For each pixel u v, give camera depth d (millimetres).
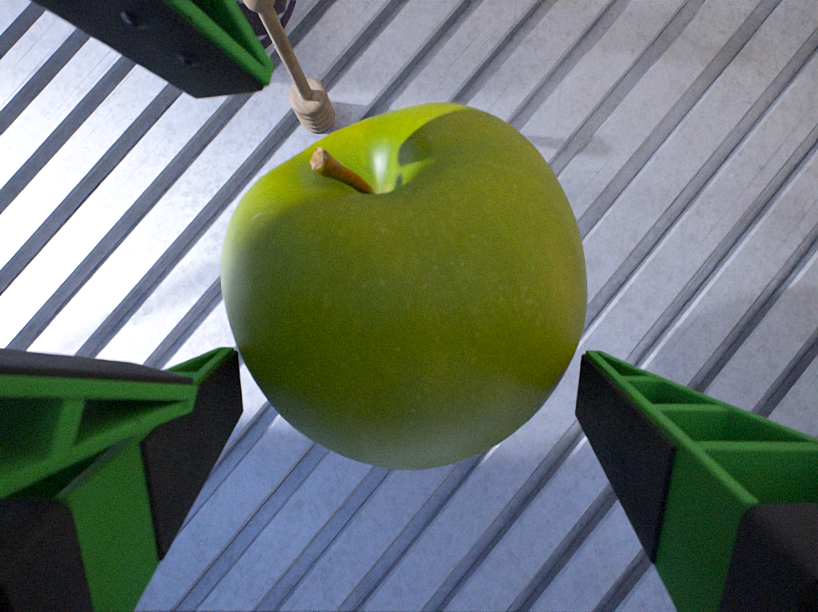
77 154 305
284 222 103
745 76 294
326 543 290
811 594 59
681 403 109
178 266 296
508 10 303
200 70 86
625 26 299
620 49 298
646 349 293
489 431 117
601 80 297
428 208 98
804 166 289
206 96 95
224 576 279
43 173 304
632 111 294
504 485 277
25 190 304
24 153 306
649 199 289
